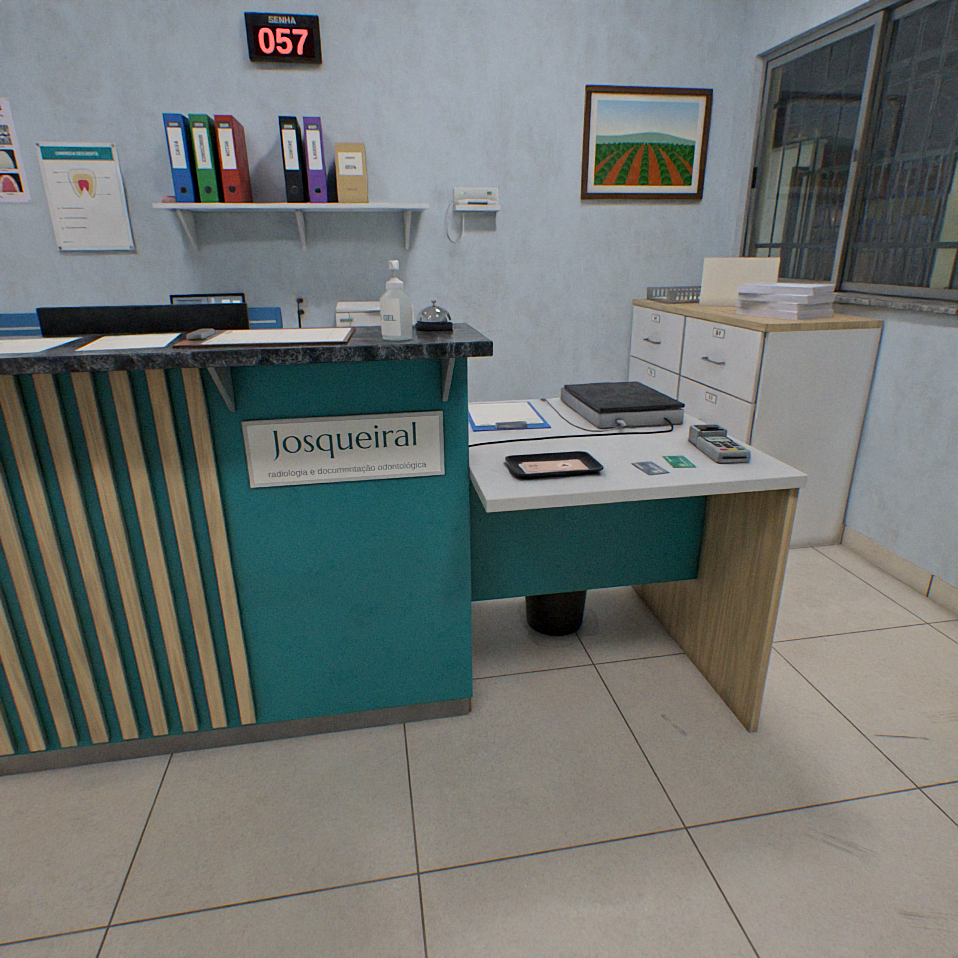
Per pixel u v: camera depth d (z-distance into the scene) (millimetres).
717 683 1834
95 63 2776
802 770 1569
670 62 3181
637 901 1260
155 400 1313
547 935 1200
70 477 1335
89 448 1322
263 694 1612
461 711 1759
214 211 3020
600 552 1818
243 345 1187
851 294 2653
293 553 1499
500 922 1224
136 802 1497
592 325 3563
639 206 3390
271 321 3225
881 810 1457
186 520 1409
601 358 3638
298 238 3150
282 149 2750
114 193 2933
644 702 1808
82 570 1406
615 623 2186
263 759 1619
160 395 1312
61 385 1288
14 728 1522
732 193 3373
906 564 2410
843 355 2456
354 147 2807
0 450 1309
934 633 2113
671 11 3105
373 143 3069
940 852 1355
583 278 3466
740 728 1707
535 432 1770
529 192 3269
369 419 1417
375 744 1665
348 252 3212
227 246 3106
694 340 2870
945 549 2250
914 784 1525
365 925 1221
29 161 2851
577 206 3334
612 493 1351
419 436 1450
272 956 1169
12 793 1525
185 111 2892
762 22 3036
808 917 1227
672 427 1770
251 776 1568
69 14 2704
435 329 1365
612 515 1784
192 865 1343
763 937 1193
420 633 1634
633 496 1363
